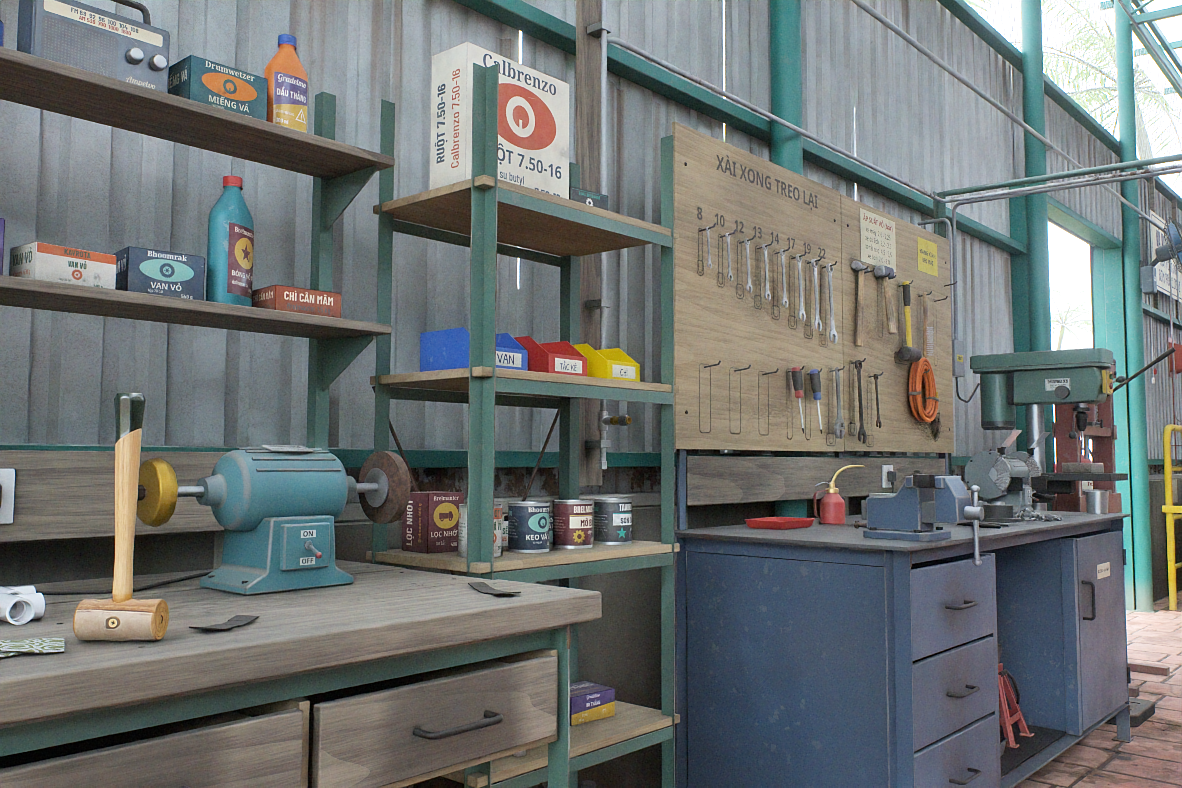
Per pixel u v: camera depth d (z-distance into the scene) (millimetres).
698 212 2904
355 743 1182
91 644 1057
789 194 3304
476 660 1370
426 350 2038
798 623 2536
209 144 1747
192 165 2024
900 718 2337
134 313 1599
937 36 5008
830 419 3446
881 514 2570
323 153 1796
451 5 2553
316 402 1929
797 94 3500
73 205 1831
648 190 3153
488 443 1836
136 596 1431
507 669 1371
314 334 1861
